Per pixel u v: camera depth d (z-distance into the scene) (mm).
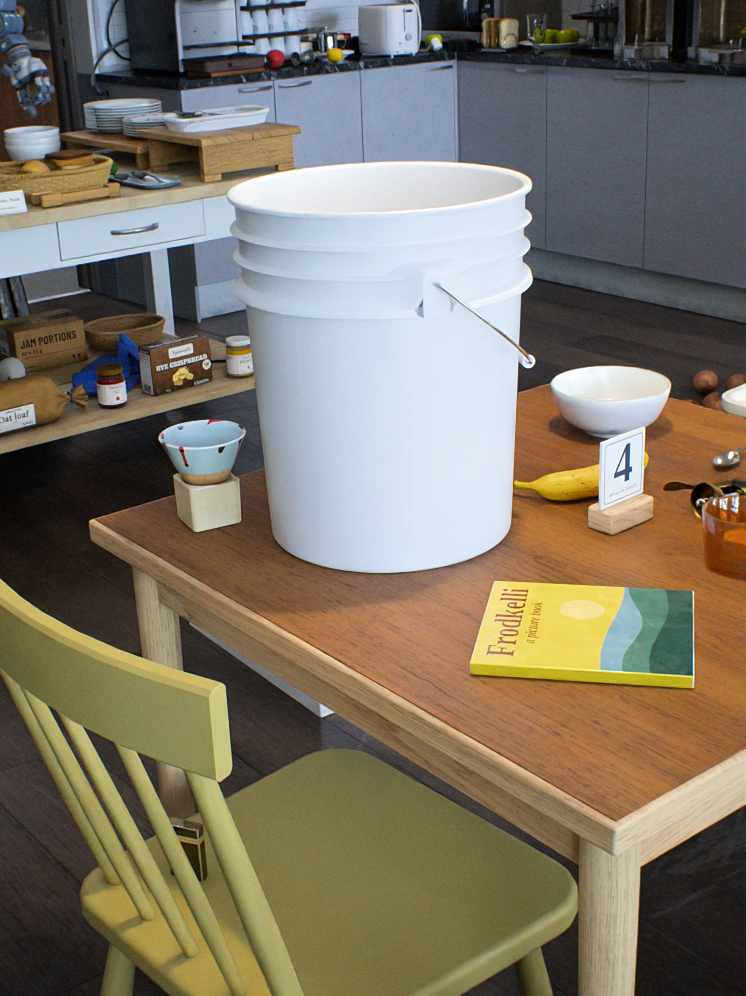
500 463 1462
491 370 1404
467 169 1528
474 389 1394
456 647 1292
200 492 1550
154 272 4305
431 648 1292
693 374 4533
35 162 3423
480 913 1388
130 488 3788
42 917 2131
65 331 4015
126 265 5714
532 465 1719
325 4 6032
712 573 1416
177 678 1031
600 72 5217
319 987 1299
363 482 1405
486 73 5680
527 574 1431
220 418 4309
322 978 1311
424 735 1190
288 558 1491
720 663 1245
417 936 1360
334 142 5531
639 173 5196
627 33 5226
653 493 1620
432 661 1269
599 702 1191
